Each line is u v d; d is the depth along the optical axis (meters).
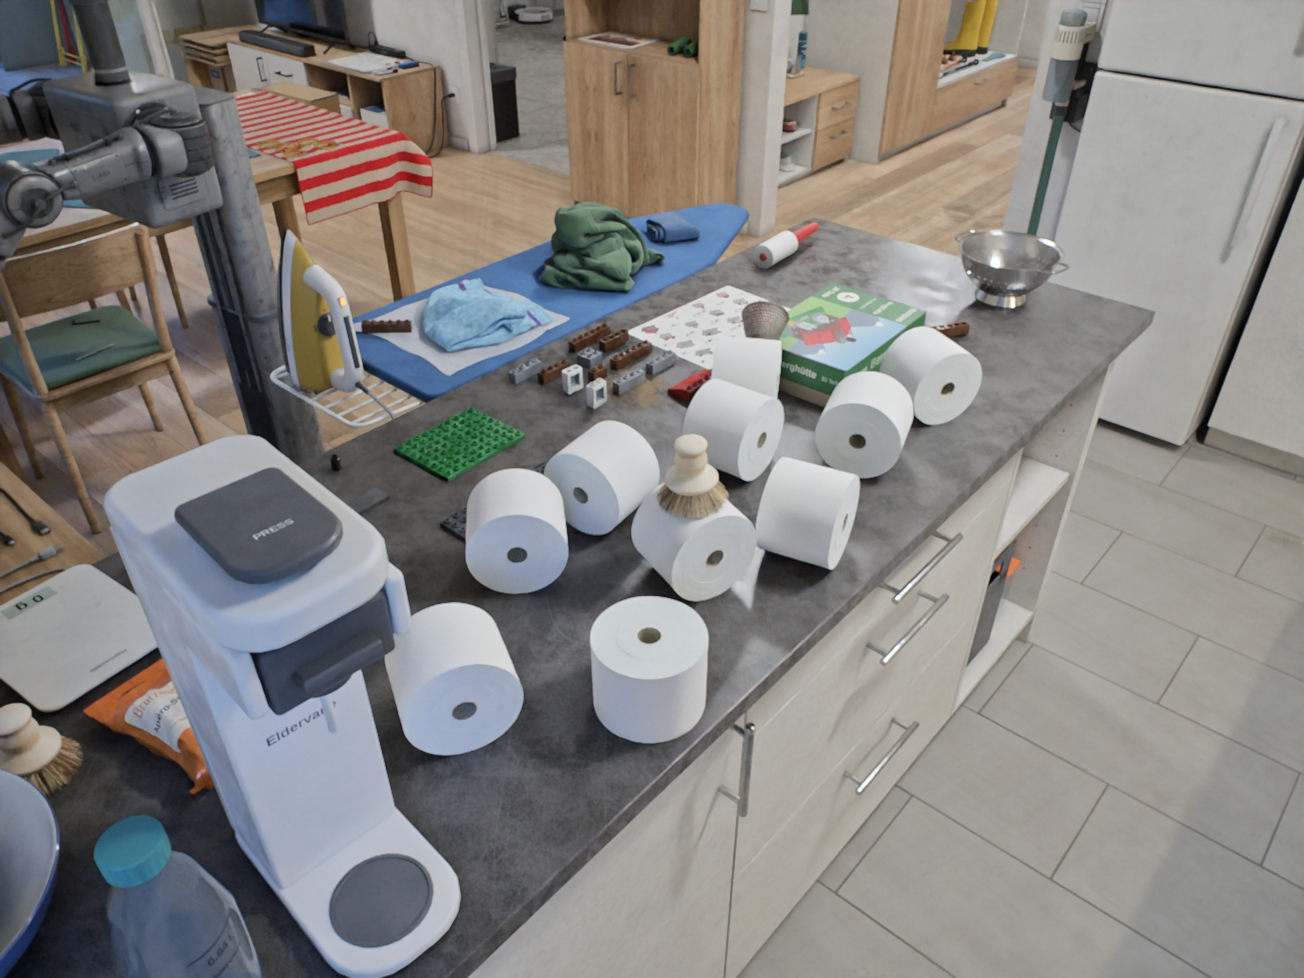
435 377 1.769
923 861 1.967
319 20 5.857
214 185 1.982
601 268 2.039
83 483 2.767
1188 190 2.779
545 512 1.218
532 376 1.730
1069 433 2.112
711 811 1.289
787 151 5.383
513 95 5.863
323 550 0.643
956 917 1.870
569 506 1.357
